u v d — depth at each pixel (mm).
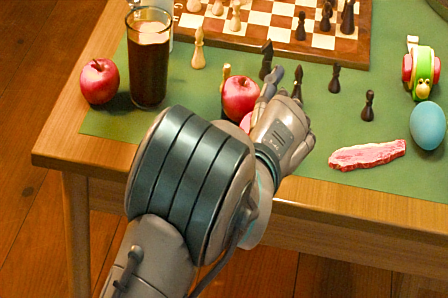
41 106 2866
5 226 2472
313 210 1400
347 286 2394
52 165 1454
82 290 1626
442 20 1822
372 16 1816
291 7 1793
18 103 2870
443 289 1826
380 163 1479
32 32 3166
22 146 2720
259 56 1687
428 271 1472
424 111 1492
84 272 1609
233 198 727
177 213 725
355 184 1442
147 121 1524
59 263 2387
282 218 1476
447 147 1526
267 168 1135
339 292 2376
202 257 743
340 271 2431
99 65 1534
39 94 2911
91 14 3275
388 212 1400
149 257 728
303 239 1488
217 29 1717
